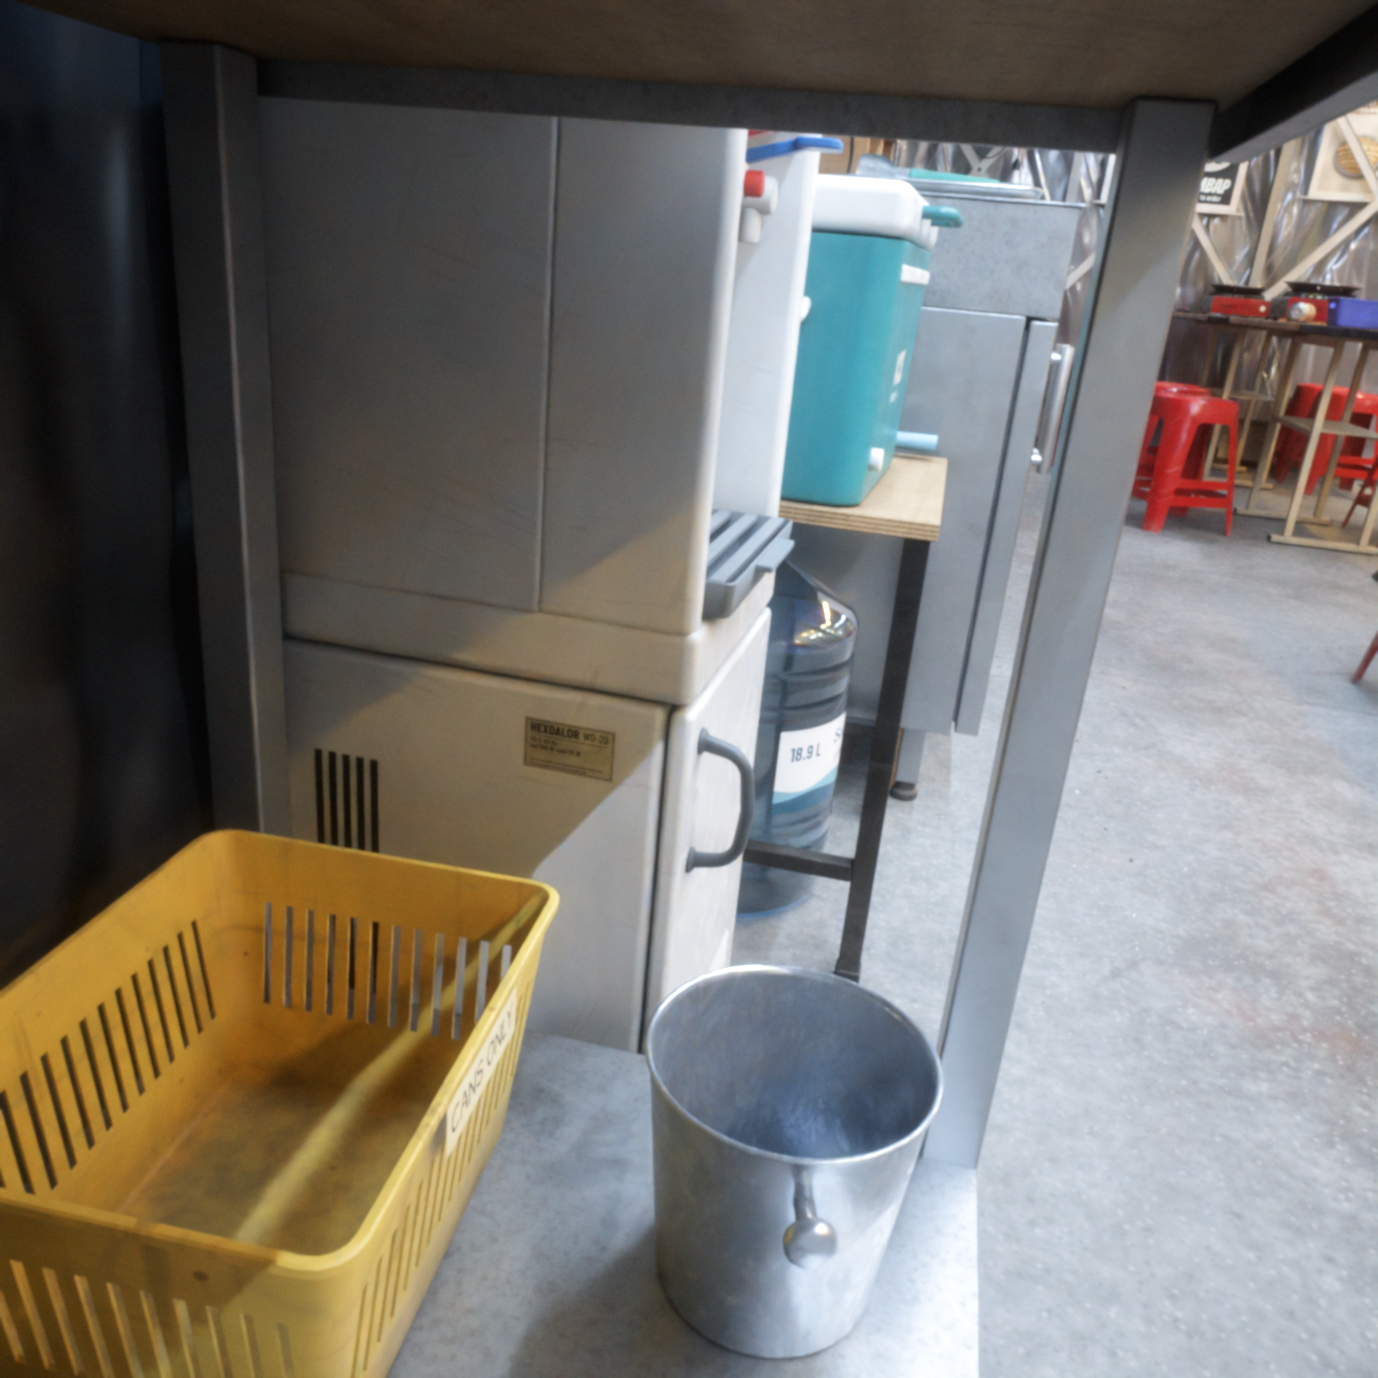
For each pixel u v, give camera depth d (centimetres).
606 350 71.6
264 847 72.2
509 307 72.3
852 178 98.7
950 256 142.7
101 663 80.9
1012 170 609.5
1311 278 690.2
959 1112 72.3
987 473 150.4
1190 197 52.7
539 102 62.7
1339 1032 125.4
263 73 65.7
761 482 100.5
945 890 147.5
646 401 72.0
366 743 86.2
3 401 66.6
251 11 51.5
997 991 68.8
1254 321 411.2
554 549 77.0
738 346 97.2
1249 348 710.5
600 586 77.0
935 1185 71.9
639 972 86.9
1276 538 398.0
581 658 79.2
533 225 70.2
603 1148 72.4
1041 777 63.7
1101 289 54.8
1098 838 165.8
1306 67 46.5
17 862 73.8
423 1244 56.7
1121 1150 104.8
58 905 78.2
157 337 80.2
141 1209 64.5
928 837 161.4
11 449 67.8
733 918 117.0
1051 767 63.3
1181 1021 124.7
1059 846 162.3
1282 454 559.1
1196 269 605.0
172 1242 43.1
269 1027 75.2
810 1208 53.0
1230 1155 105.5
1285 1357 85.4
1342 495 528.7
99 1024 62.2
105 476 76.4
